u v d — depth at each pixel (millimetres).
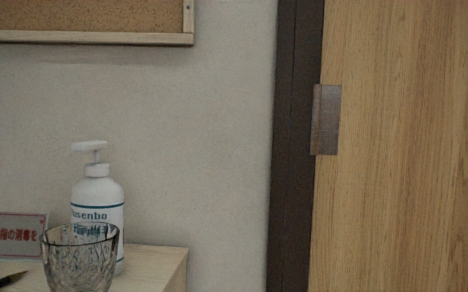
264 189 649
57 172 682
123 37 626
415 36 603
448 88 607
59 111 669
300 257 644
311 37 603
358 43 612
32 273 540
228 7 622
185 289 669
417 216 633
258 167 646
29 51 663
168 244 677
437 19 597
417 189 629
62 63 659
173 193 666
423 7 597
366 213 641
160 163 662
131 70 649
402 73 611
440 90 608
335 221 648
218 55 632
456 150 616
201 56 635
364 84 618
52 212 692
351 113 625
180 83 643
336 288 660
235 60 630
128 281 525
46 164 683
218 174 654
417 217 634
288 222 639
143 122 657
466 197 622
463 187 621
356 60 616
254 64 628
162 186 666
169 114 651
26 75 668
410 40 604
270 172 645
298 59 609
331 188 642
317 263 659
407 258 643
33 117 675
